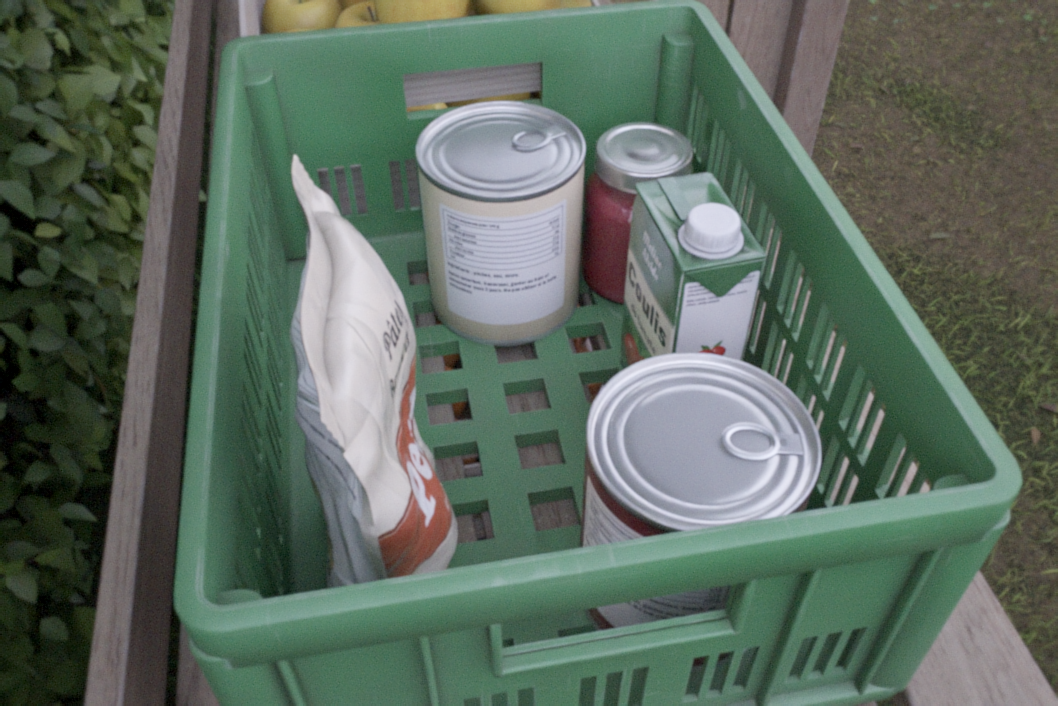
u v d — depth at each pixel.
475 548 0.507
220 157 0.485
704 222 0.465
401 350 0.373
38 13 1.236
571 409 0.576
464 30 0.589
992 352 1.850
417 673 0.359
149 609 0.444
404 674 0.358
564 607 0.331
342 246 0.362
